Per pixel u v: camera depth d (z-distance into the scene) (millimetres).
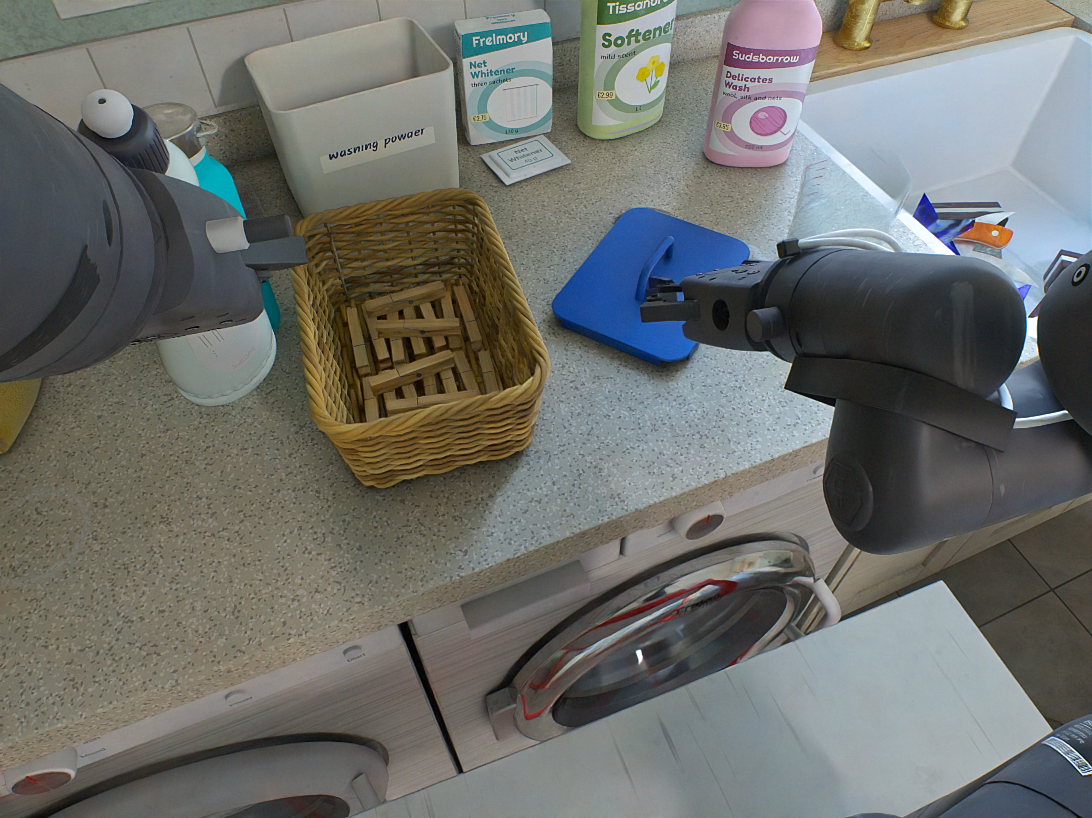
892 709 578
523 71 849
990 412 357
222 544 576
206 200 262
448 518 590
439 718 1161
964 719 572
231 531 583
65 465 621
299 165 728
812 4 744
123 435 640
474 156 891
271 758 751
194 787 705
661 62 863
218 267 255
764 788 544
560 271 765
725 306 511
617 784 546
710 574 829
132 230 203
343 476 614
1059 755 287
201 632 532
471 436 575
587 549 610
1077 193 1186
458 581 562
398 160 772
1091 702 1378
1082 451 375
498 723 923
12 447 632
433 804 538
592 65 838
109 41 748
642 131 923
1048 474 374
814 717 575
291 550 573
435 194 685
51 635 530
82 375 682
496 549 573
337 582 556
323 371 583
